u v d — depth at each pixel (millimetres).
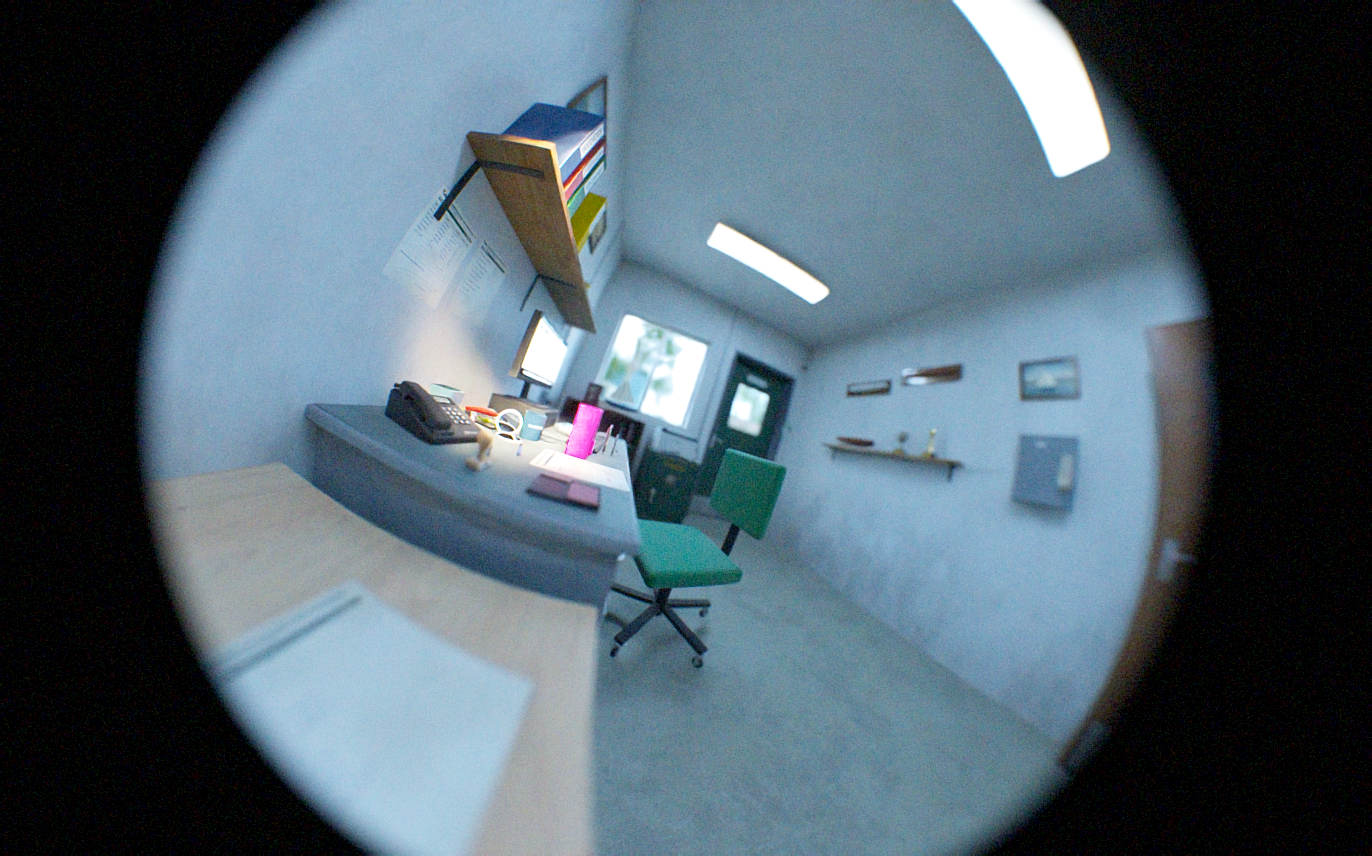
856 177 928
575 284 1057
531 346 912
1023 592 501
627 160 1286
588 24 307
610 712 458
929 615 908
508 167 416
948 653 684
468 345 734
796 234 1540
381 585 160
